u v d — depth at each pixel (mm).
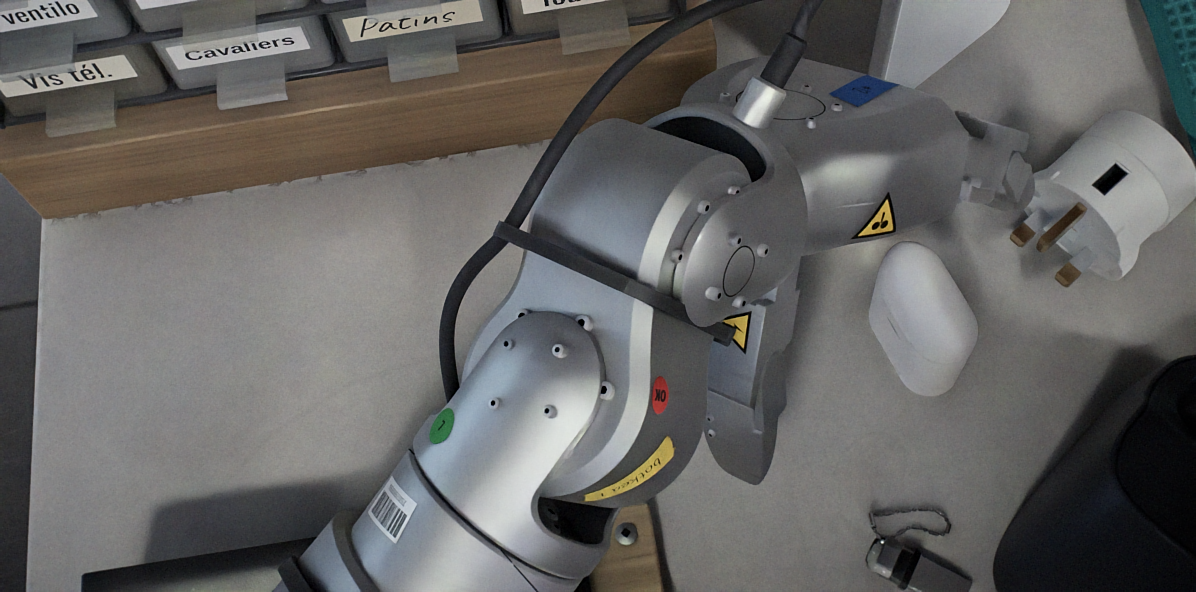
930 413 551
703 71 588
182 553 551
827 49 631
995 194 524
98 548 554
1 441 1504
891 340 547
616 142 393
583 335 376
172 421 576
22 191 599
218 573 494
